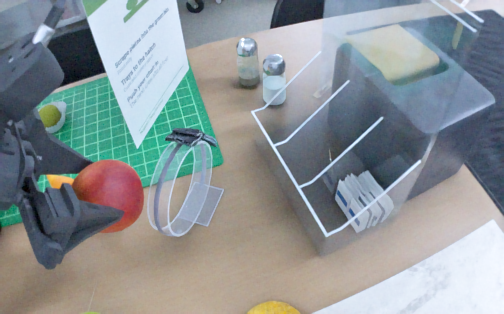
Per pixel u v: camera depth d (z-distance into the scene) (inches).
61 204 8.18
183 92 25.25
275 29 30.61
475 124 15.88
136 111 20.97
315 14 34.84
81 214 8.83
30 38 7.84
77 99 25.39
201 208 18.85
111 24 16.76
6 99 7.02
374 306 15.09
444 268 15.99
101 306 15.34
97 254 17.23
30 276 16.14
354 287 15.87
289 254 17.19
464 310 14.39
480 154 20.72
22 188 9.56
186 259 17.13
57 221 7.77
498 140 21.44
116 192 11.35
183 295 15.87
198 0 87.82
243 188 19.88
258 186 19.94
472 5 34.75
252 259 17.08
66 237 8.25
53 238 7.94
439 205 18.53
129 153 21.65
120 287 16.06
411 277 15.87
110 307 15.34
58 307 15.13
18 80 7.01
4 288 15.50
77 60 29.97
